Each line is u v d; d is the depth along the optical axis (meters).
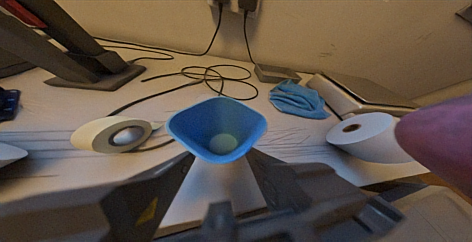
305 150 0.175
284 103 0.260
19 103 0.134
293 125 0.213
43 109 0.135
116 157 0.115
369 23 0.344
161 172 0.055
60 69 0.142
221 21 0.309
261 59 0.436
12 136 0.110
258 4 0.261
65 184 0.094
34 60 0.129
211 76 0.286
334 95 0.275
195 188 0.110
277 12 0.300
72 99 0.153
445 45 0.443
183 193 0.106
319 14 0.312
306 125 0.221
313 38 0.374
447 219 0.113
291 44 0.388
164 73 0.249
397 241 0.091
